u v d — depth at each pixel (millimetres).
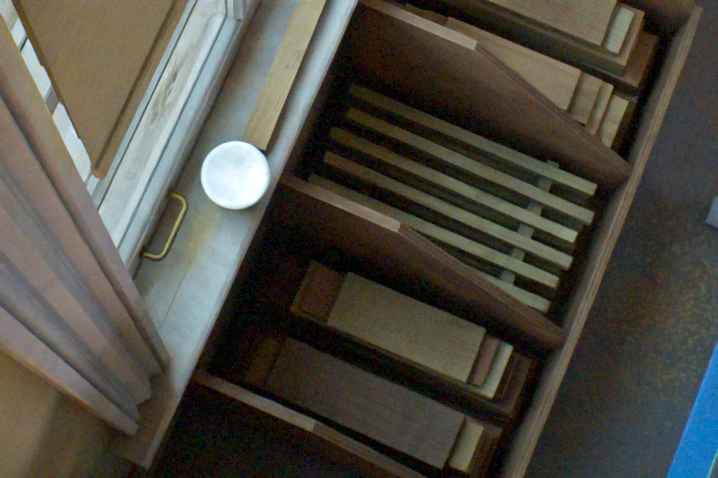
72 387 1390
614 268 2831
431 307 2524
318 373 2528
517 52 2656
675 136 2898
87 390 1490
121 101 996
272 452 2744
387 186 2641
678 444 2742
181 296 2168
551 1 2663
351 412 2511
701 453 2510
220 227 2194
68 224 1089
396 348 2506
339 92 2863
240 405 2316
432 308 2524
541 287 2668
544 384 2562
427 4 2799
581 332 2799
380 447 2581
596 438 2747
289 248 2784
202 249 2186
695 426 2522
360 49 2592
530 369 2615
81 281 1302
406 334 2512
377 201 2634
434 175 2646
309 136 2691
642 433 2748
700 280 2824
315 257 2760
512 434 2679
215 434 2753
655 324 2802
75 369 1418
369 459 2281
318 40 2268
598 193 2767
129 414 1995
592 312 2809
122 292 1467
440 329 2514
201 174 2152
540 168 2648
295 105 2242
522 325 2540
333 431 2235
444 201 2758
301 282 2604
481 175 2646
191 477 2732
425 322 2517
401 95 2730
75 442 1788
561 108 2630
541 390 2566
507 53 2656
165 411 2124
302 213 2451
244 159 2158
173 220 2197
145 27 974
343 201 2302
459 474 2558
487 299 2463
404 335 2512
